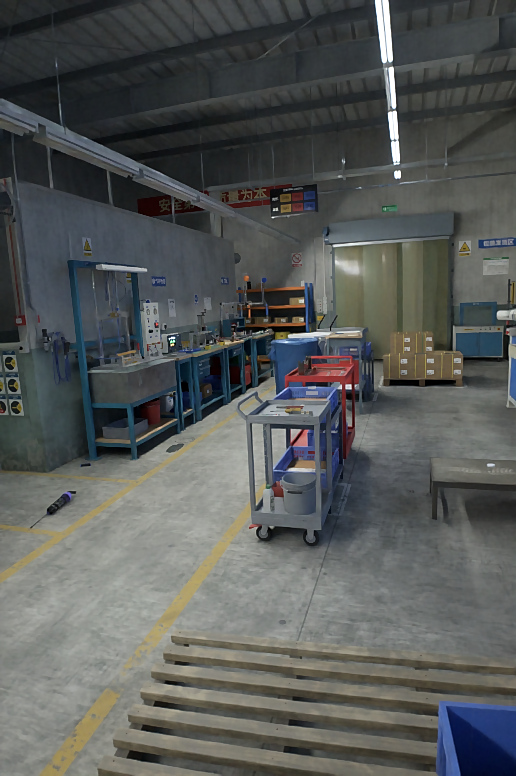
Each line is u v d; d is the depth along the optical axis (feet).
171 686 5.613
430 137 33.055
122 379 15.148
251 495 9.614
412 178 33.878
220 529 10.484
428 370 25.218
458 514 10.573
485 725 4.154
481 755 4.215
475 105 29.940
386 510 10.982
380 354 36.505
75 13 18.215
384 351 36.379
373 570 8.597
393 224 33.602
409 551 9.166
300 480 10.153
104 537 10.356
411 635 6.874
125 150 36.092
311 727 5.449
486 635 6.767
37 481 13.978
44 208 14.511
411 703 5.222
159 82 23.982
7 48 20.812
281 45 22.243
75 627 7.414
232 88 23.045
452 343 35.131
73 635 7.228
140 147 35.613
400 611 7.424
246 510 11.378
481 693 5.767
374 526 10.250
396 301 35.566
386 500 11.518
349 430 15.408
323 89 27.120
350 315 36.692
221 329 27.712
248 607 7.734
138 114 24.547
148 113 24.498
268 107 29.453
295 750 5.167
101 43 21.169
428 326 35.170
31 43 20.570
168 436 18.142
